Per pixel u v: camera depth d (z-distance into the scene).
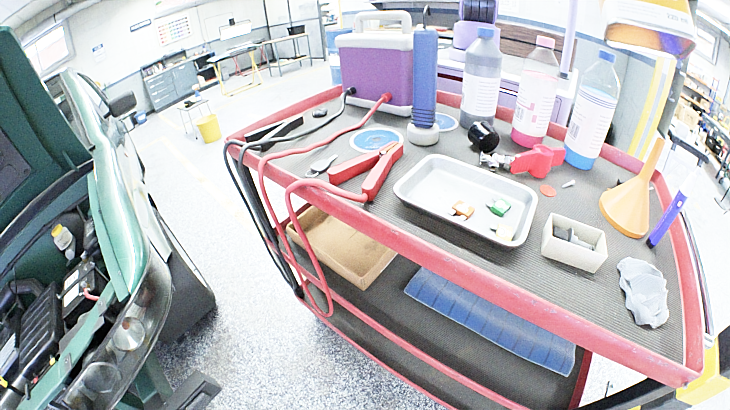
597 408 0.238
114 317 0.411
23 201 0.368
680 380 0.104
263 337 1.054
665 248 0.257
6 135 0.211
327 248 0.766
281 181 0.441
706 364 0.209
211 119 2.774
